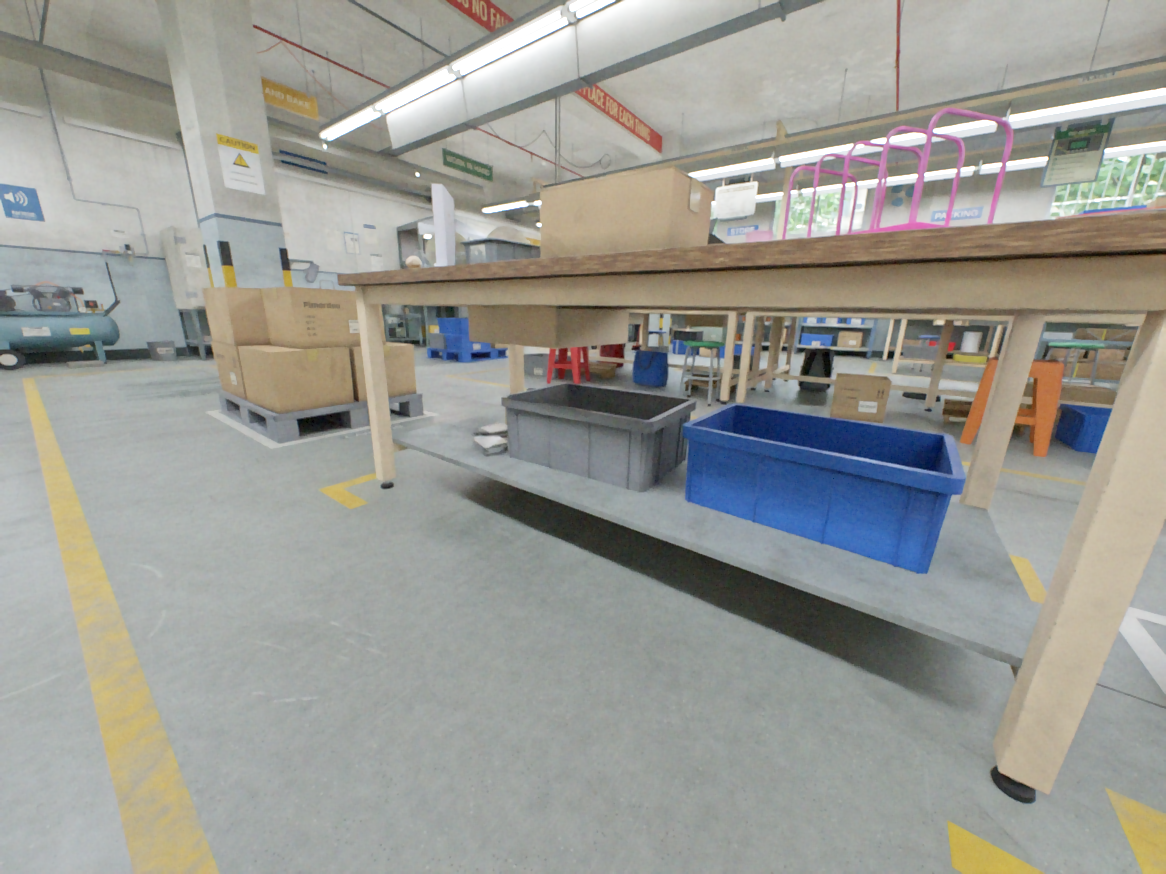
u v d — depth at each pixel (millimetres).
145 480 1542
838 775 597
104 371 3988
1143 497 446
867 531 802
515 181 8948
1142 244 394
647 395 1375
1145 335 444
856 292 566
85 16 4038
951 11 3735
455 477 1638
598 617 899
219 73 2446
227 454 1832
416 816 537
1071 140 2412
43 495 1403
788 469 870
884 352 6760
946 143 4884
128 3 3855
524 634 847
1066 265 450
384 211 7041
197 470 1647
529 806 551
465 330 5430
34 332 4049
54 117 4189
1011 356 962
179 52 2369
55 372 3871
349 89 5320
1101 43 4097
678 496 1069
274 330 2185
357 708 681
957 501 1520
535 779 584
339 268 6628
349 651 795
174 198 5021
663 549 1167
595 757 615
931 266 516
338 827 524
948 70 4618
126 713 662
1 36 3217
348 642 816
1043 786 545
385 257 7184
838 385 2713
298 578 1005
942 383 4430
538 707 691
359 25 4109
